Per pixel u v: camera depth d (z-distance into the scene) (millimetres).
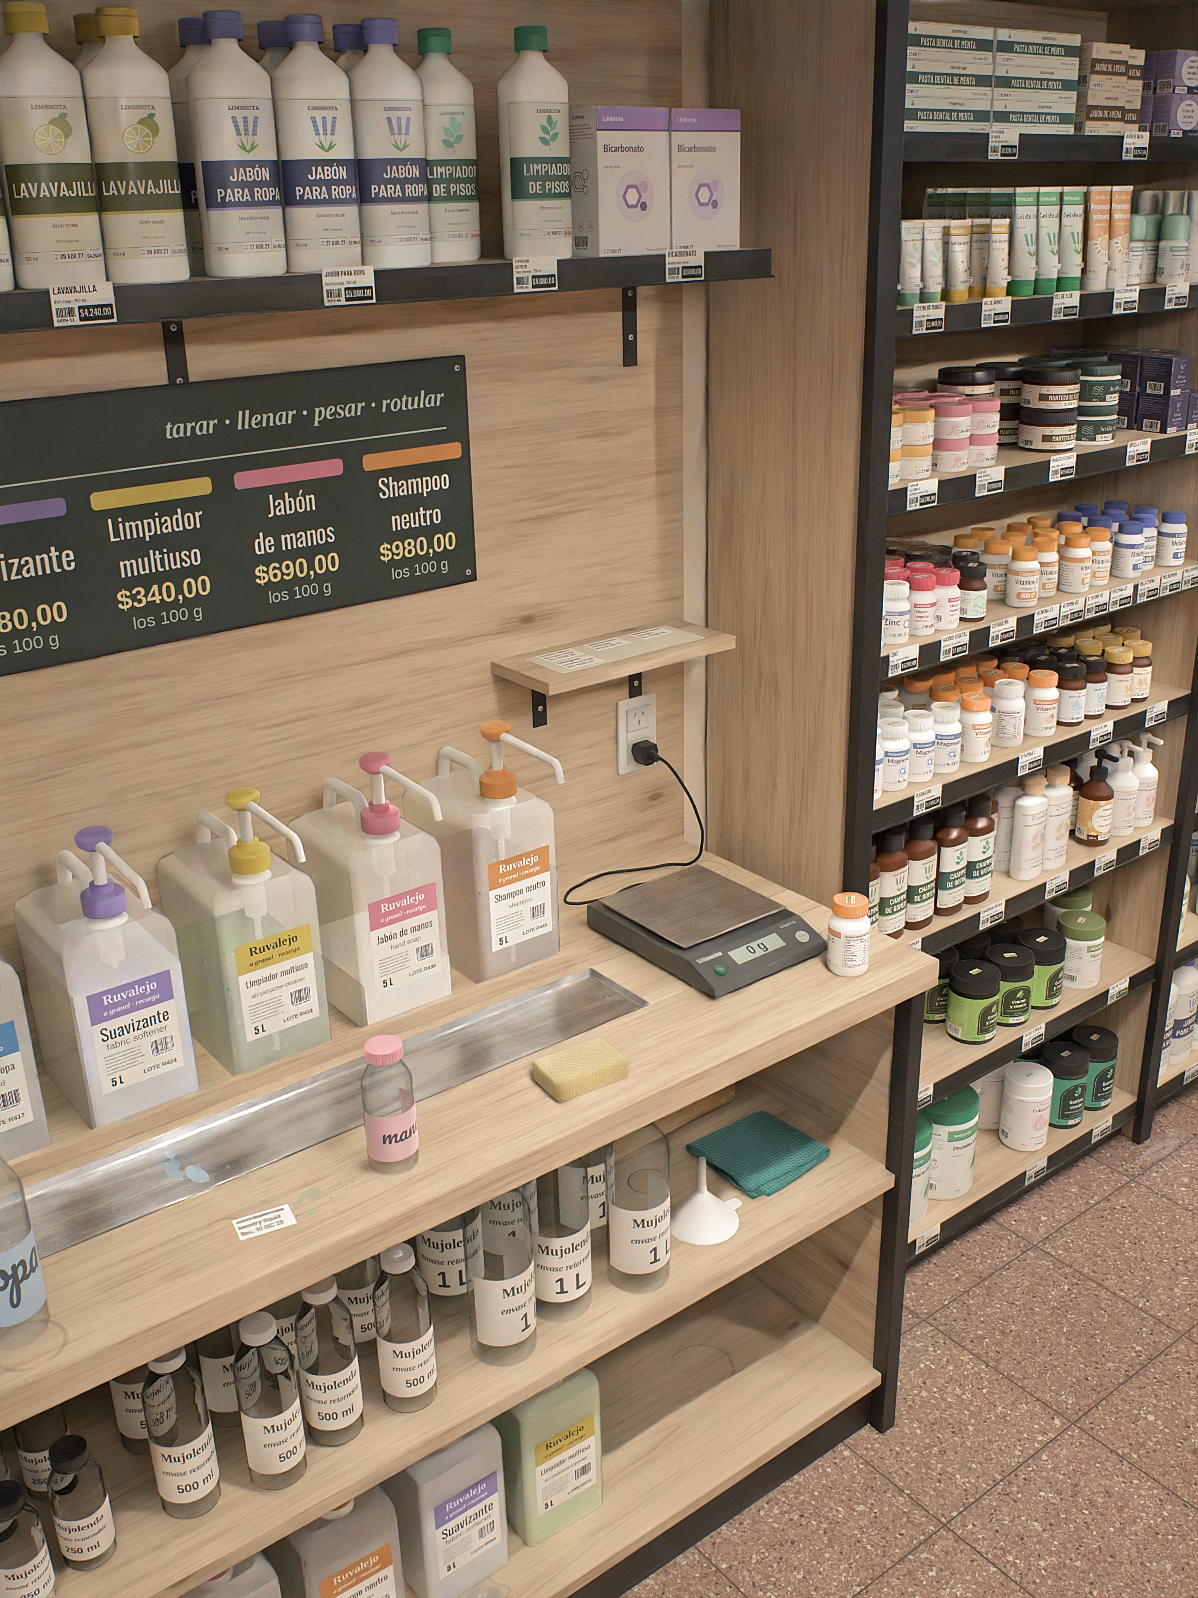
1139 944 2955
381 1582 1849
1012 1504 2230
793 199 1997
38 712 1724
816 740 2224
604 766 2292
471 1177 1617
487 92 1851
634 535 2199
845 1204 2130
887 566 2317
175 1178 1643
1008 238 2167
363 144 1596
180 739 1844
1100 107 2137
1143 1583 2093
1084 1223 2838
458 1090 1776
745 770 2372
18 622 1670
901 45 1818
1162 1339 2544
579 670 2050
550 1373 1835
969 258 2111
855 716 2132
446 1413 1774
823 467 2076
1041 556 2406
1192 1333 2555
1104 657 2574
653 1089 1768
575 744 2243
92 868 1642
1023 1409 2406
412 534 1954
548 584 2127
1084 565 2434
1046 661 2562
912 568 2278
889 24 1796
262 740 1915
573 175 1808
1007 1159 2869
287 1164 1645
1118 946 2990
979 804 2451
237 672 1866
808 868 2310
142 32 1581
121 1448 1731
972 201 2180
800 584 2170
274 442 1799
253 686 1885
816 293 2007
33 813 1754
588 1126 1706
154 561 1748
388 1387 1762
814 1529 2199
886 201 1876
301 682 1926
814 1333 2416
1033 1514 2212
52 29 1526
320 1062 1835
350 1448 1726
